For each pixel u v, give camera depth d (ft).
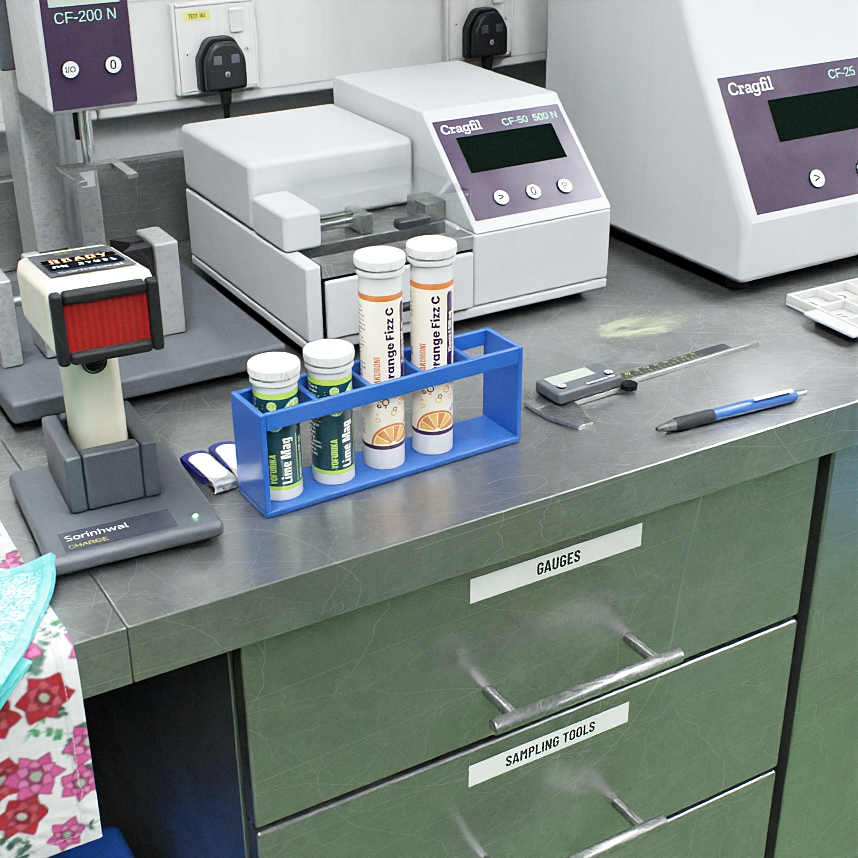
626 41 4.199
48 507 2.835
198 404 3.401
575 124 4.529
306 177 3.753
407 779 3.207
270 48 4.380
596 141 4.450
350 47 4.523
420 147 3.864
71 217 3.686
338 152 3.777
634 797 3.696
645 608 3.410
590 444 3.190
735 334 3.785
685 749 3.731
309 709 2.961
